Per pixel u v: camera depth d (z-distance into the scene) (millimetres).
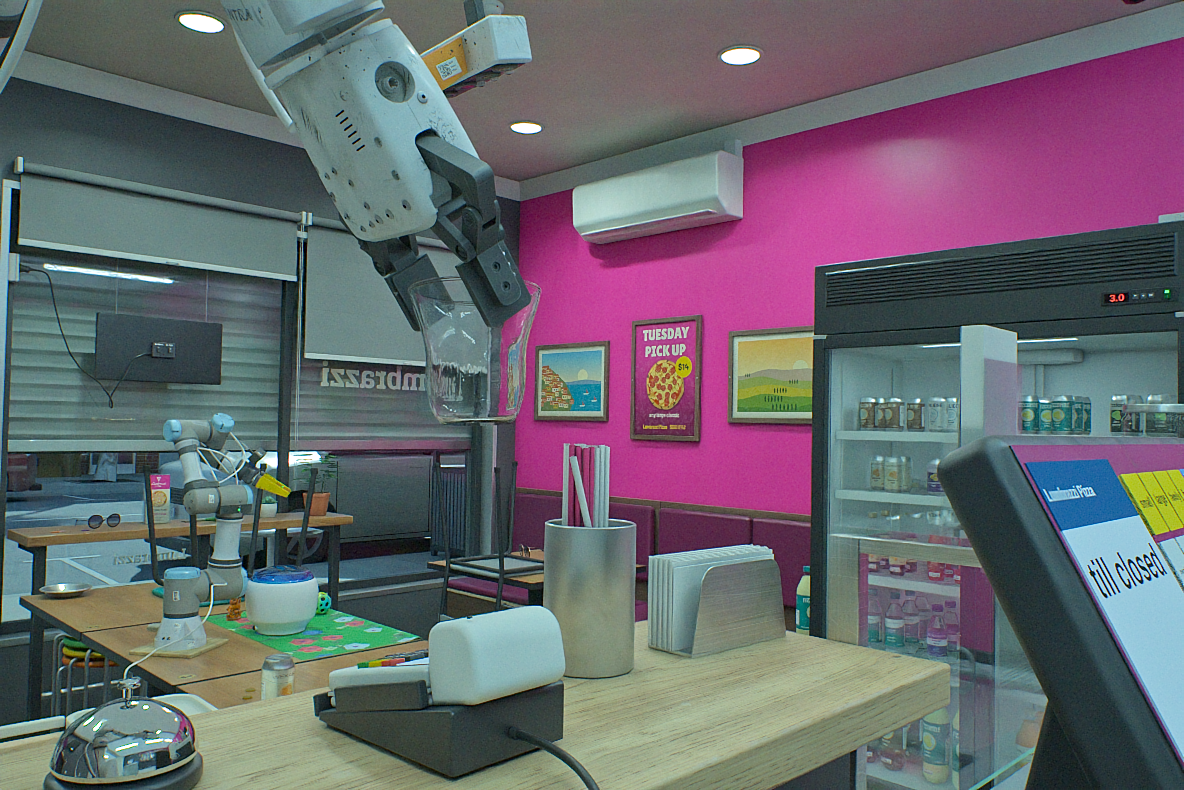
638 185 4663
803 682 788
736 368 4437
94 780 501
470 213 463
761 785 640
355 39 455
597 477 826
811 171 4190
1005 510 394
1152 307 2592
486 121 4457
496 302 497
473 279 491
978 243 3633
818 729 694
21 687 3739
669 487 4730
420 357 5110
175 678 2186
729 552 943
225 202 4293
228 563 2529
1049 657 379
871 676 812
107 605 3013
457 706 566
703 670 821
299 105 488
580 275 5259
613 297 5064
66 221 3851
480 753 569
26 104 3766
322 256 4694
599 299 5142
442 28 3413
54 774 511
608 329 5084
